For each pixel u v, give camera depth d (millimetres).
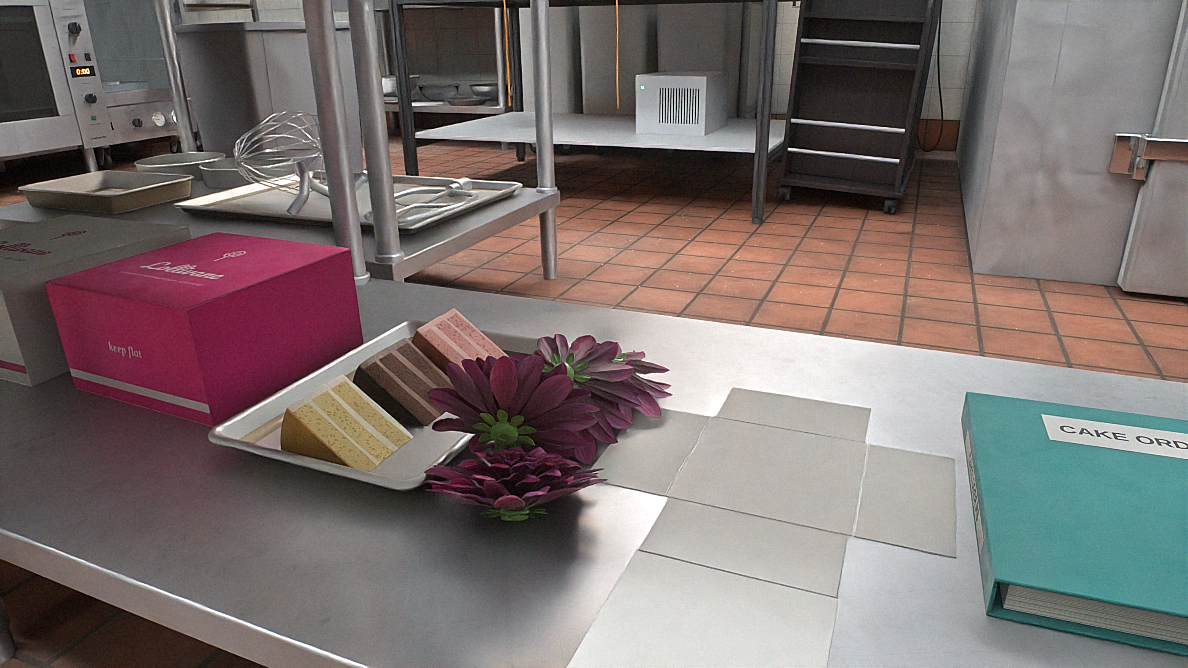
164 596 538
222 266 849
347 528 608
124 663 761
